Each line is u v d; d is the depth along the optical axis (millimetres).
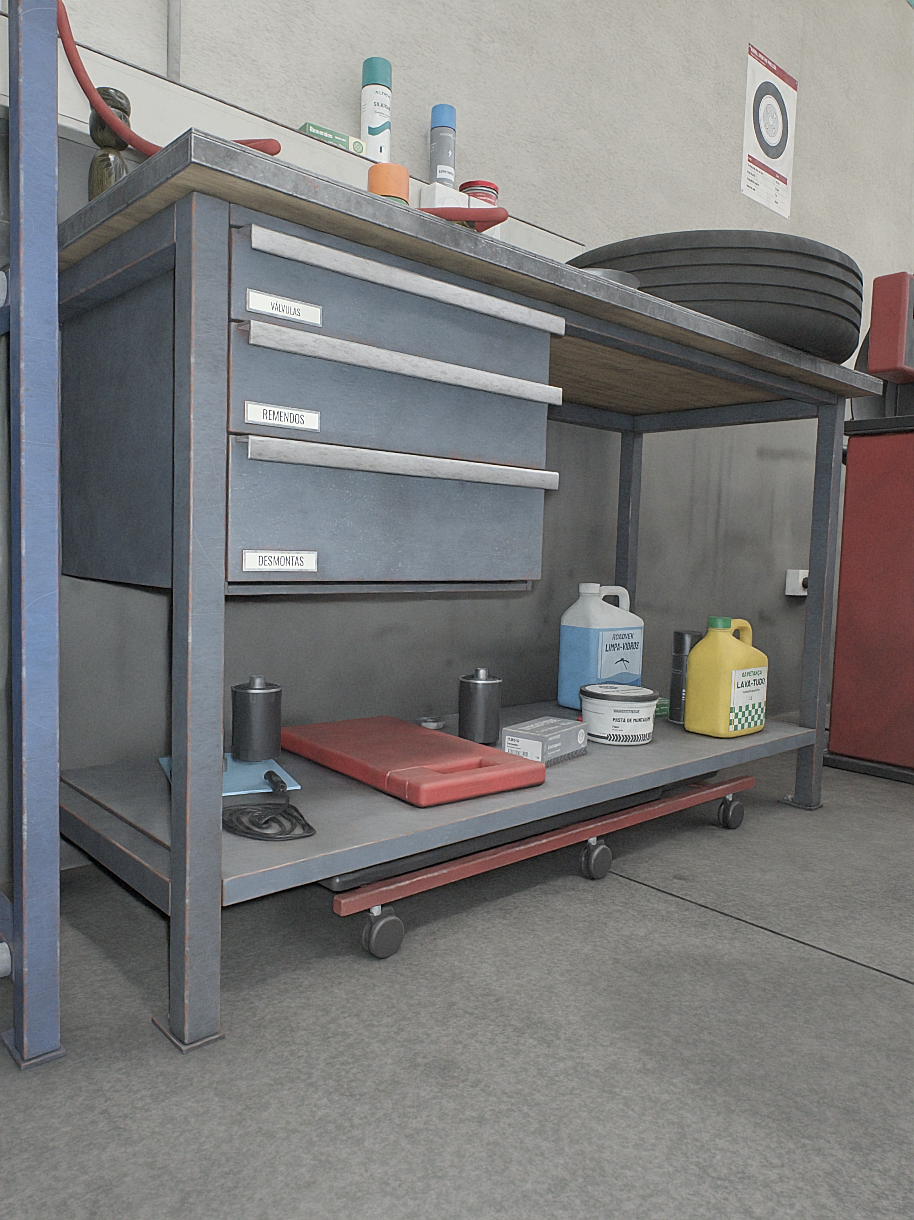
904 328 2142
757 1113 840
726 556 2655
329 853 1016
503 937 1202
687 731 1776
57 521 856
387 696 1810
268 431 921
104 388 1135
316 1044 931
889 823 1778
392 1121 811
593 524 2218
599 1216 703
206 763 902
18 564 844
